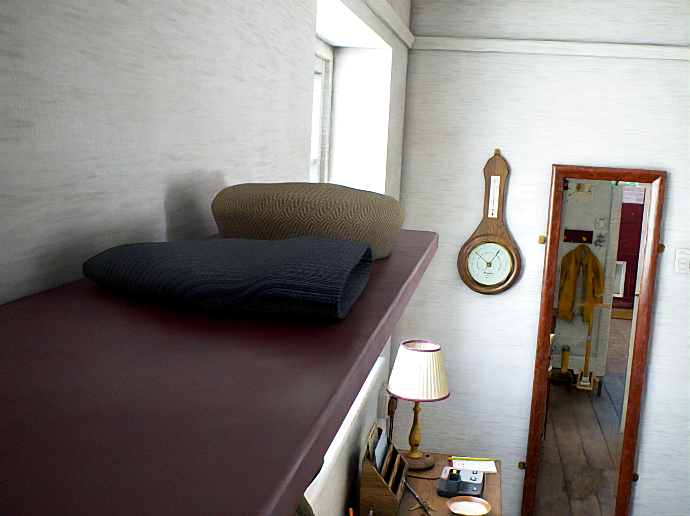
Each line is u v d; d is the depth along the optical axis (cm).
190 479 30.7
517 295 307.5
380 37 230.8
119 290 62.7
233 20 104.1
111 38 71.8
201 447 33.9
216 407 38.9
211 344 50.2
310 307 55.5
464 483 248.1
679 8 283.6
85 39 67.3
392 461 252.0
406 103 304.7
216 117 100.7
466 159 303.7
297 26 136.8
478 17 295.9
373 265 84.1
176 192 89.8
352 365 47.4
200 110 95.1
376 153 262.1
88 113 68.9
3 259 58.2
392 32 255.0
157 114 83.0
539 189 300.7
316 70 245.2
